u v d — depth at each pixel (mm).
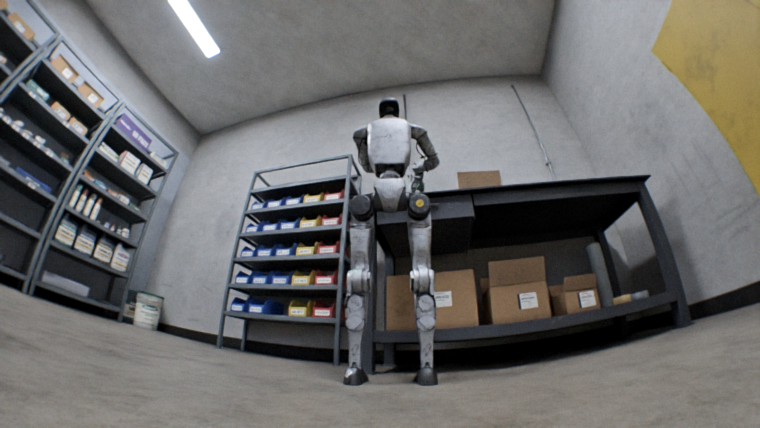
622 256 1605
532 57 2482
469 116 2563
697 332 507
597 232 1629
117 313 2026
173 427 193
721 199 706
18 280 1004
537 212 1524
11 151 975
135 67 2279
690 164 900
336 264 2020
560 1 1769
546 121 2343
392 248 1706
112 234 1825
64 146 1506
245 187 2781
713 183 751
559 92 2353
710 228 789
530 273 1196
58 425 89
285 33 2337
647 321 1283
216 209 2739
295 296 2021
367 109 2925
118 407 183
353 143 2707
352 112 2956
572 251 1739
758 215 488
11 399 72
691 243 932
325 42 2475
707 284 795
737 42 287
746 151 366
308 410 391
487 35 2329
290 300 2053
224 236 2524
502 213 1542
